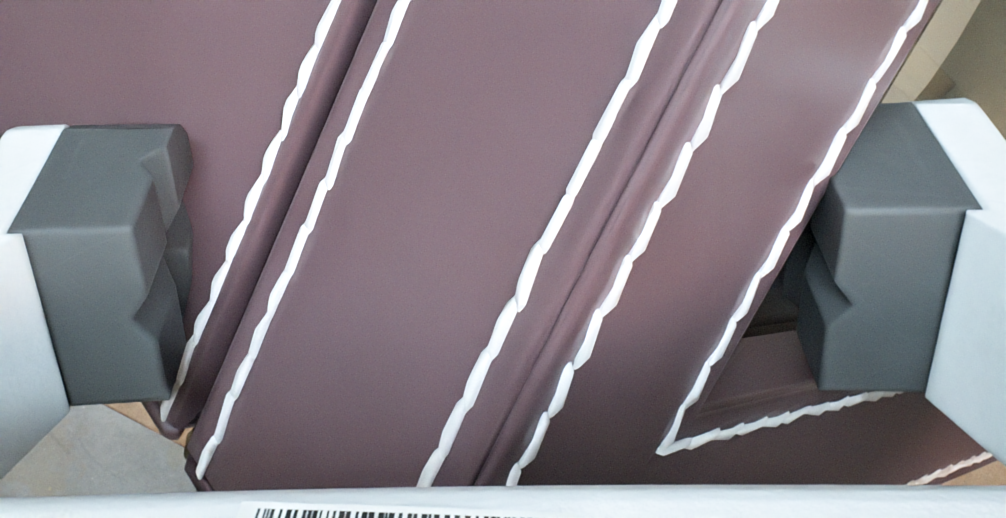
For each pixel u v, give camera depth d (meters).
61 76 0.122
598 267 0.072
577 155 0.073
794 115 0.078
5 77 0.131
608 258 0.072
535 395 0.075
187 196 0.104
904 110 0.094
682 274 0.080
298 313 0.091
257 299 0.095
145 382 0.093
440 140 0.082
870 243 0.085
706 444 0.099
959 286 0.085
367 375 0.085
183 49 0.106
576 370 0.077
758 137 0.076
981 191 0.084
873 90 0.083
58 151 0.095
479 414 0.077
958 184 0.085
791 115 0.078
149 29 0.111
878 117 0.093
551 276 0.074
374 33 0.088
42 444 1.194
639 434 0.089
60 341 0.091
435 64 0.083
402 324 0.083
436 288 0.081
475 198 0.079
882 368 0.091
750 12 0.068
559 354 0.074
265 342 0.094
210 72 0.103
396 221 0.084
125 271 0.088
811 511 0.051
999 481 0.486
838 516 0.051
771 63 0.072
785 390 0.105
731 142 0.074
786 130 0.078
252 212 0.097
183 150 0.100
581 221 0.073
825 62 0.077
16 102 0.129
